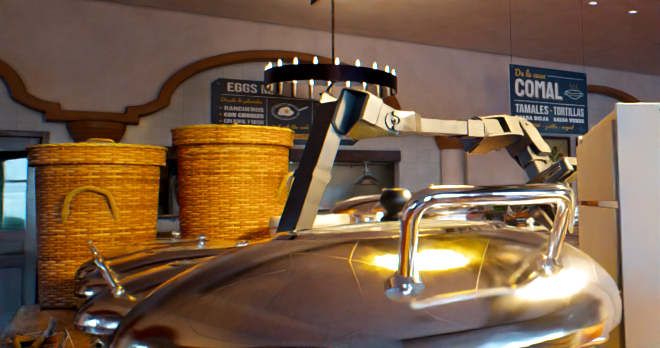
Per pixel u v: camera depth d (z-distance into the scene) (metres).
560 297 0.374
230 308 0.318
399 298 0.325
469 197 0.333
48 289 1.885
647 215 0.599
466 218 2.122
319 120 0.823
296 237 0.391
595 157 0.721
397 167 9.140
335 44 8.527
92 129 6.669
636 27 8.898
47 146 1.875
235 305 0.319
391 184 12.559
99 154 1.913
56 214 1.882
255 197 2.175
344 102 0.822
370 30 8.530
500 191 0.346
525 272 0.376
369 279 0.334
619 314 0.439
